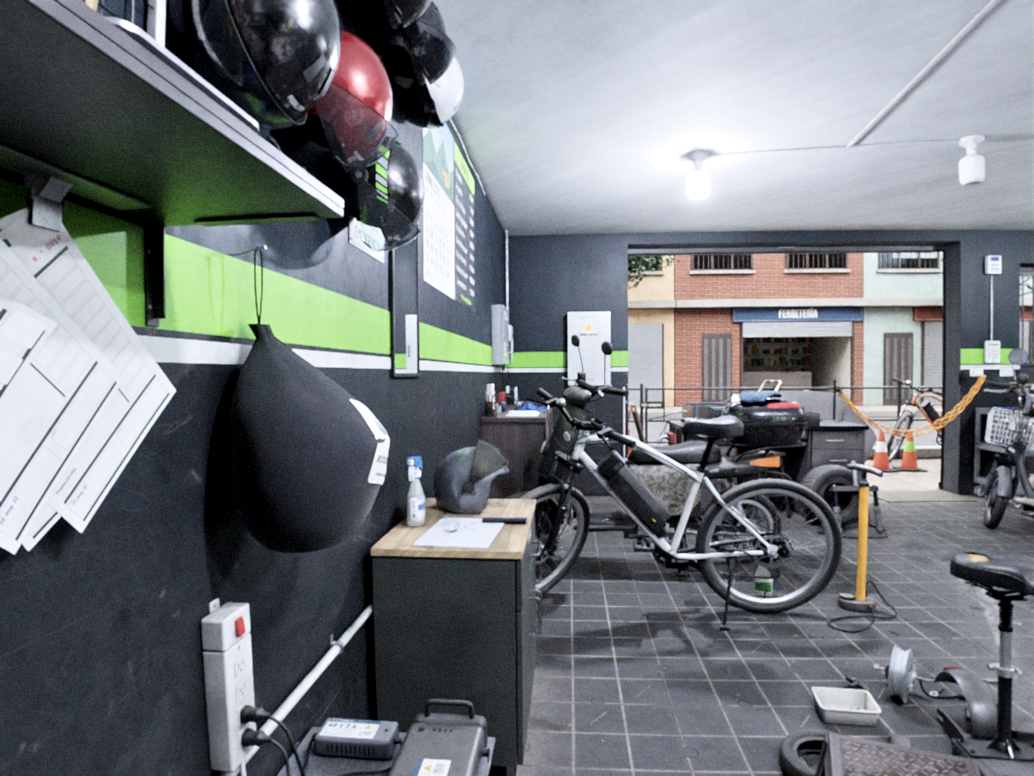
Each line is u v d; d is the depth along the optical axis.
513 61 2.268
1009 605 1.462
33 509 0.521
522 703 1.512
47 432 0.537
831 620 2.494
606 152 3.240
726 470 3.097
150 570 0.744
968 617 2.472
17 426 0.505
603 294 5.179
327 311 1.328
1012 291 4.878
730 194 4.004
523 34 2.080
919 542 3.617
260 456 0.825
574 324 5.102
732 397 4.704
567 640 2.378
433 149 2.380
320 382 0.929
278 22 0.767
